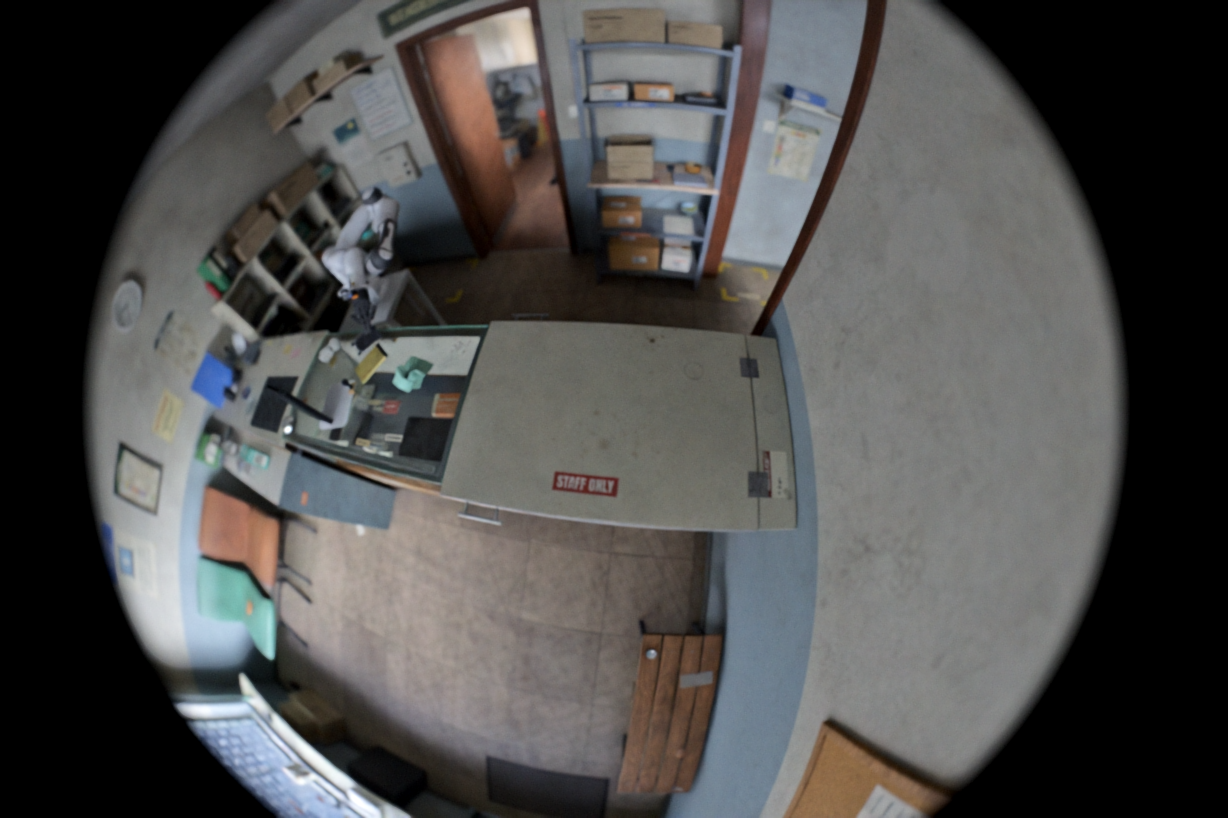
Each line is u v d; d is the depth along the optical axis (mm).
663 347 943
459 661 1294
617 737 1079
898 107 205
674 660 948
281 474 933
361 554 1561
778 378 875
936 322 287
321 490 1126
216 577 738
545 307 2294
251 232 947
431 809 565
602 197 2015
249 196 911
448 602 1453
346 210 1729
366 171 1633
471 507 1693
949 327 260
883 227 376
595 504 760
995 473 168
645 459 801
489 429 862
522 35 3615
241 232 875
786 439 794
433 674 1243
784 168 1518
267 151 859
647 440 822
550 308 2286
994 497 163
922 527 288
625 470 792
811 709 366
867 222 420
